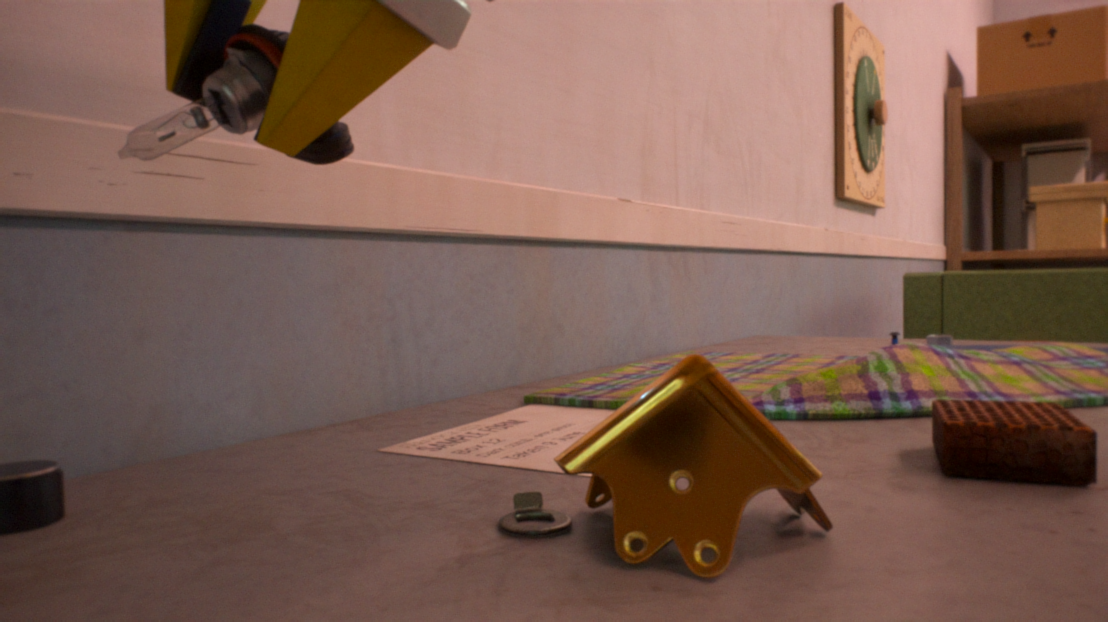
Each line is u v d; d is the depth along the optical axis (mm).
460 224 489
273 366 384
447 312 489
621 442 214
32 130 290
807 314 1122
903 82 1700
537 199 558
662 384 218
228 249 364
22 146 288
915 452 316
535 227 556
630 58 683
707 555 205
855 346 770
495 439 356
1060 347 501
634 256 691
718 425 208
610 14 654
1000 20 3296
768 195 982
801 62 1092
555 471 295
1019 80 2126
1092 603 171
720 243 838
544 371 577
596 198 625
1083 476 260
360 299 430
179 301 344
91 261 314
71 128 302
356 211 420
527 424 391
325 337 410
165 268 339
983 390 411
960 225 2167
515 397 485
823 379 406
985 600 174
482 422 400
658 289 730
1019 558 198
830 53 1216
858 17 1363
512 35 543
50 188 296
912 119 1790
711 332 834
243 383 371
